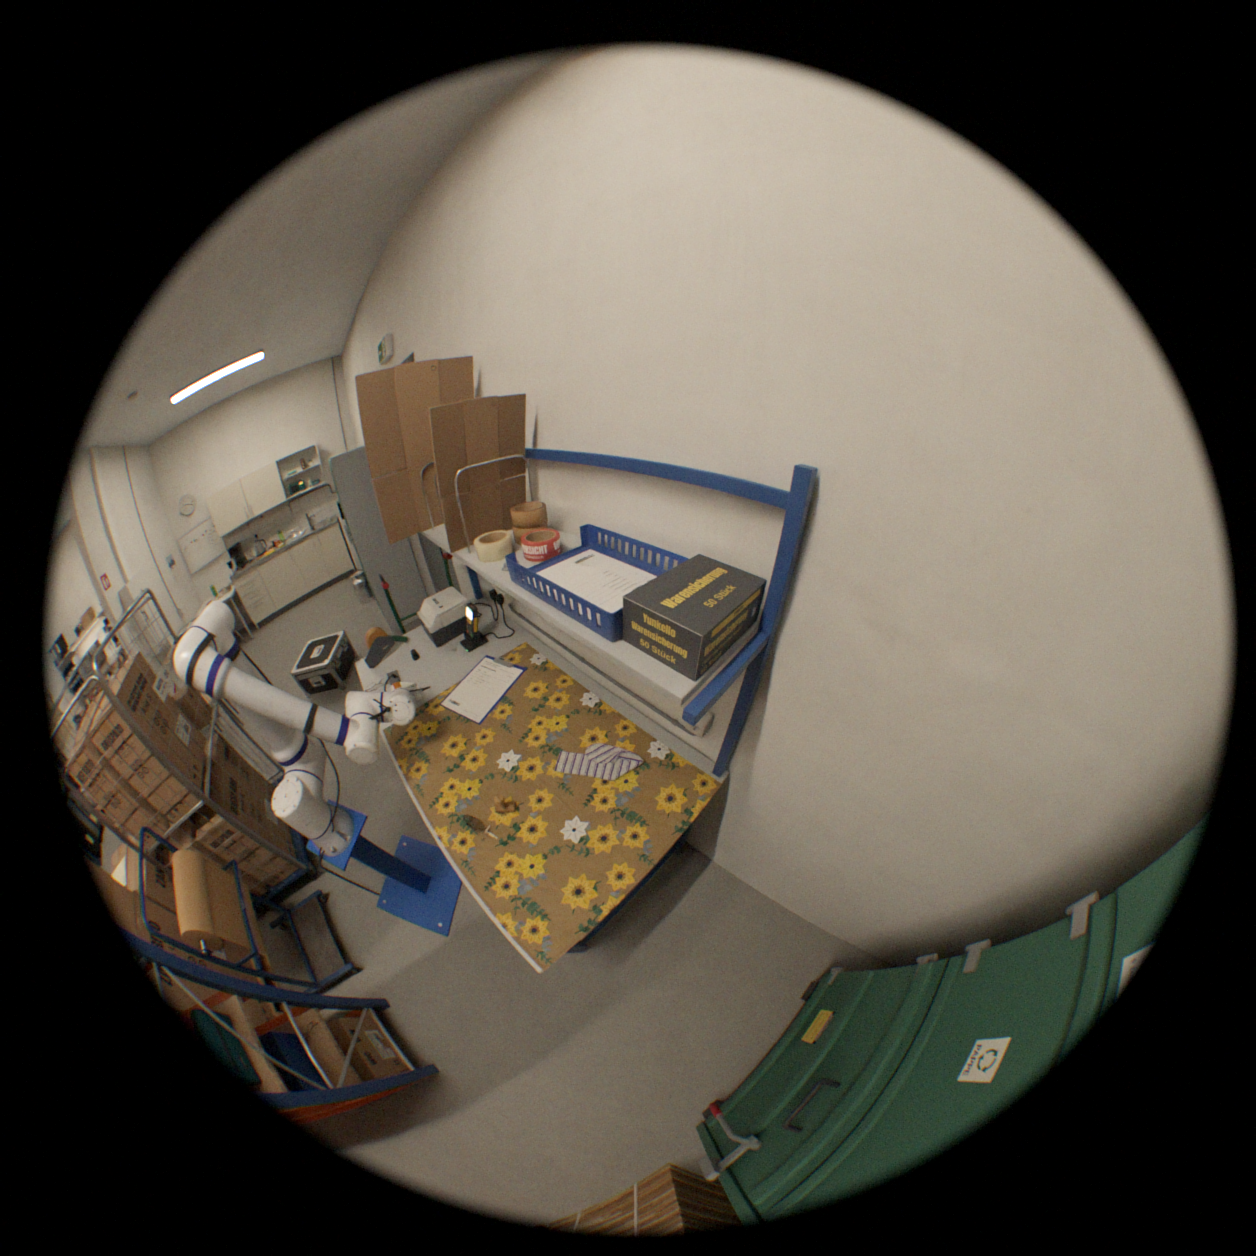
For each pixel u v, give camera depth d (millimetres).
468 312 766
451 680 1298
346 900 1078
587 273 483
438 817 845
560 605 639
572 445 805
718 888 1383
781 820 969
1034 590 287
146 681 386
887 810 657
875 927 874
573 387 698
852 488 445
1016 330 131
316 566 3451
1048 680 300
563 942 614
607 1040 791
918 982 414
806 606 606
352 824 858
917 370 279
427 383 760
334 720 682
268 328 909
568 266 491
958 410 268
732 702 873
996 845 436
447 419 638
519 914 660
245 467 2233
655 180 258
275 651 2621
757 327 390
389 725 1092
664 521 740
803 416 436
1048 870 309
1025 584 296
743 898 1332
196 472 1560
